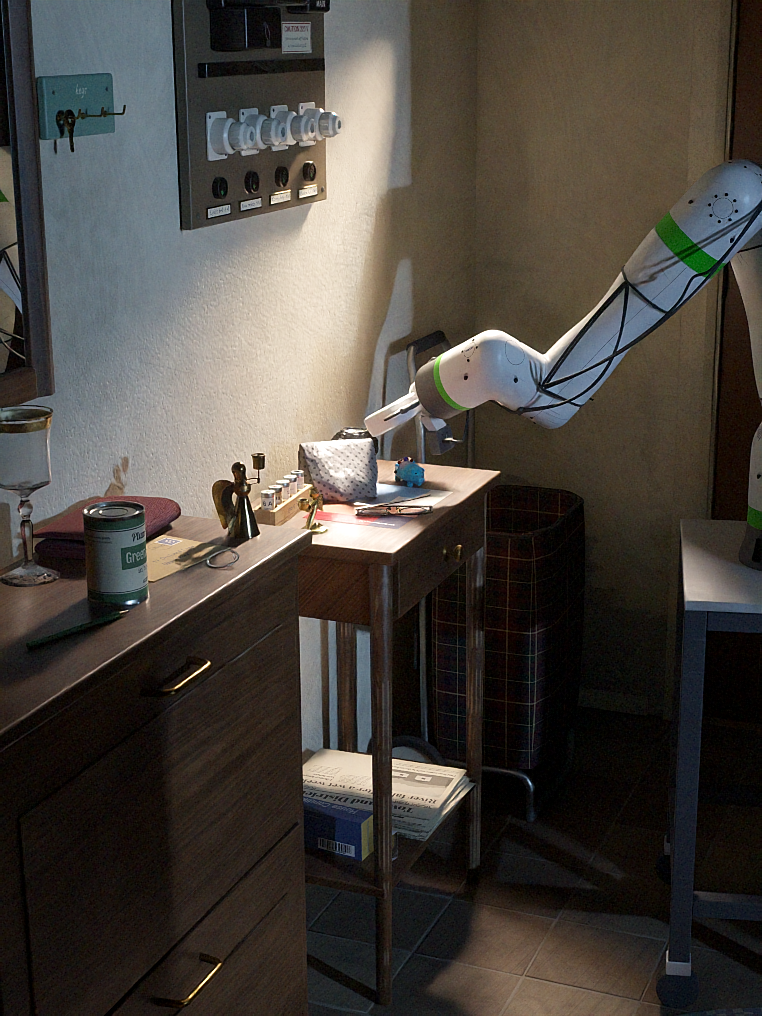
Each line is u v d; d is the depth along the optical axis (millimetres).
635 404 3722
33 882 1721
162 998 2013
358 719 3386
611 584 3858
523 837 3320
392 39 3196
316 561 2581
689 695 2574
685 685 2570
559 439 3813
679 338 3645
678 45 3482
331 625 3205
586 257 3677
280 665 2242
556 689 3357
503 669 3282
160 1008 2024
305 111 2802
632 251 3634
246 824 2192
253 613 2157
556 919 3017
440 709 3366
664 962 2872
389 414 2776
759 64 3443
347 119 3037
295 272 2896
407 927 2991
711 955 2893
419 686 3712
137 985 1969
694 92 3477
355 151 3085
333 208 3019
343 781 2979
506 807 3448
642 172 3580
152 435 2488
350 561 2557
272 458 2884
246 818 2190
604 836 3323
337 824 2781
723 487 3709
